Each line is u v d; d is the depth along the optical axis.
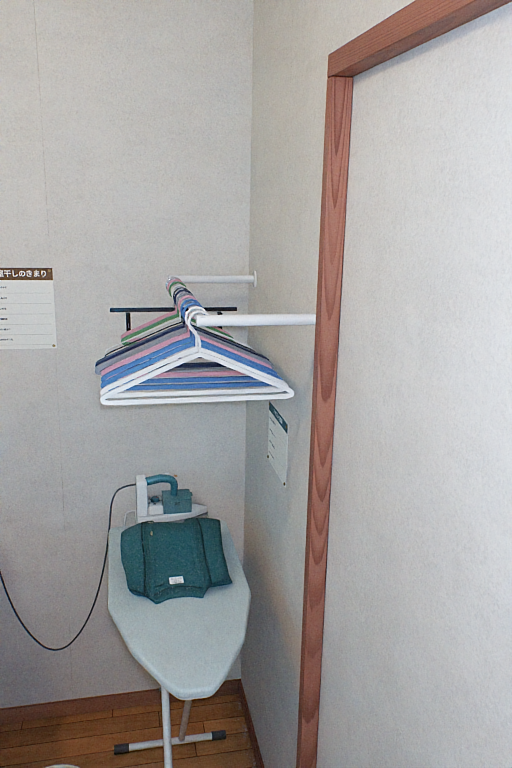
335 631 1.402
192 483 2.317
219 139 2.049
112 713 2.457
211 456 2.306
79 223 2.033
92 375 2.156
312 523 1.409
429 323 0.941
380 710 1.171
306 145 1.497
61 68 1.920
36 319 2.077
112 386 1.466
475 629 0.847
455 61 0.853
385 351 1.096
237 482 2.349
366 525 1.206
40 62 1.906
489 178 0.784
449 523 0.903
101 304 2.105
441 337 0.908
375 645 1.183
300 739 1.548
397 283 1.042
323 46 1.361
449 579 0.909
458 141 0.851
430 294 0.936
